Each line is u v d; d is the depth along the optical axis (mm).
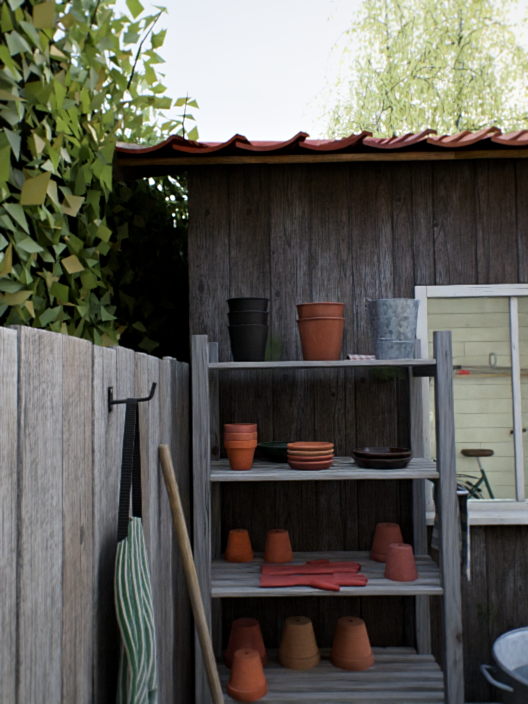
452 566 1774
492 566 2205
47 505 797
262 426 2235
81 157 1961
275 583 1807
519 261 2249
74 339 925
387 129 18481
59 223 1548
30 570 736
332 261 2256
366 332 2245
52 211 1874
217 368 1901
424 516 2140
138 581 1074
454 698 1759
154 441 1541
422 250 2255
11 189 1596
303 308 1894
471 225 2257
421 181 2266
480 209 2259
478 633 2194
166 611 1677
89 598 983
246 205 2269
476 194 2262
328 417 2233
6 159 1264
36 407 762
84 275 1751
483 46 18494
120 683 1002
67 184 2034
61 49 1877
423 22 18580
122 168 2142
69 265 1653
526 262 2249
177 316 3376
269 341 2248
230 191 2272
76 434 926
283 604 2208
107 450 1096
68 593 878
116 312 2708
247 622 2073
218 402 2185
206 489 1791
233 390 2242
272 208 2268
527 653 2013
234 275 2259
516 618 2196
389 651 2129
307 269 2259
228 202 2275
